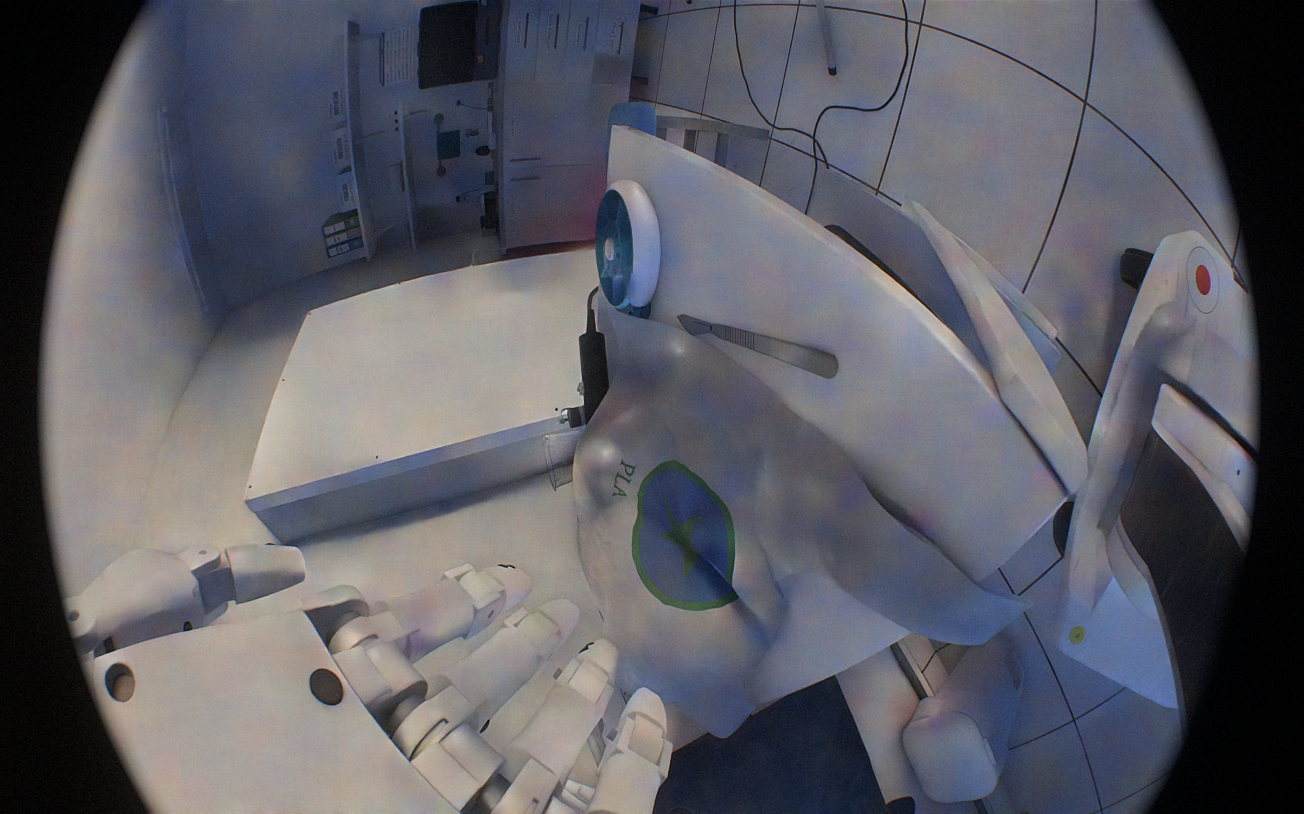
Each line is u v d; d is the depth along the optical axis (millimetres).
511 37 1130
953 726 390
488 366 964
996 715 346
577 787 188
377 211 1631
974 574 98
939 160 552
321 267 1585
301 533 657
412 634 57
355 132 1195
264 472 561
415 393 853
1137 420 139
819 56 734
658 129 905
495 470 895
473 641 661
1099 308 276
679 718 628
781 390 197
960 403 102
